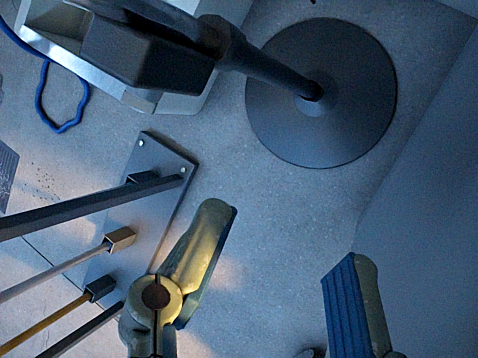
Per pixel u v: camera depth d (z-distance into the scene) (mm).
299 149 943
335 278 138
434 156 452
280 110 938
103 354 1337
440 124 540
